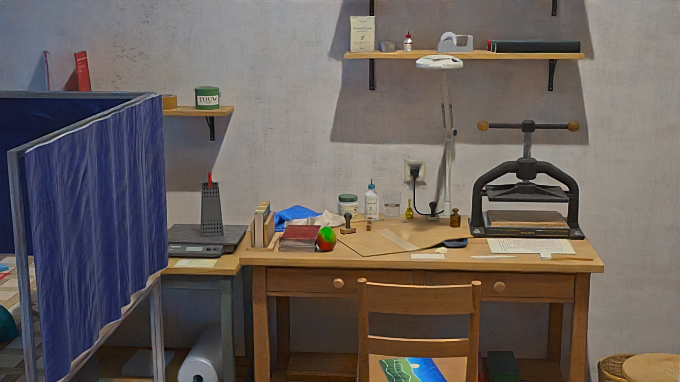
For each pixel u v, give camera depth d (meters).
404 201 3.691
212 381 3.419
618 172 3.596
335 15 3.552
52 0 3.629
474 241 3.298
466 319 3.778
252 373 3.821
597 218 3.642
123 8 3.613
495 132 3.600
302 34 3.578
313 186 3.708
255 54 3.610
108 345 3.934
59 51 3.671
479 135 3.608
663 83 3.508
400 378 2.948
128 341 3.922
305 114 3.646
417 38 3.546
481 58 3.375
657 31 3.468
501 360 3.539
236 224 3.769
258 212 3.180
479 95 3.574
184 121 3.692
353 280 3.141
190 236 3.507
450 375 2.972
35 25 3.656
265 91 3.639
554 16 3.486
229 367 3.367
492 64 3.544
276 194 3.727
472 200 3.422
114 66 3.666
